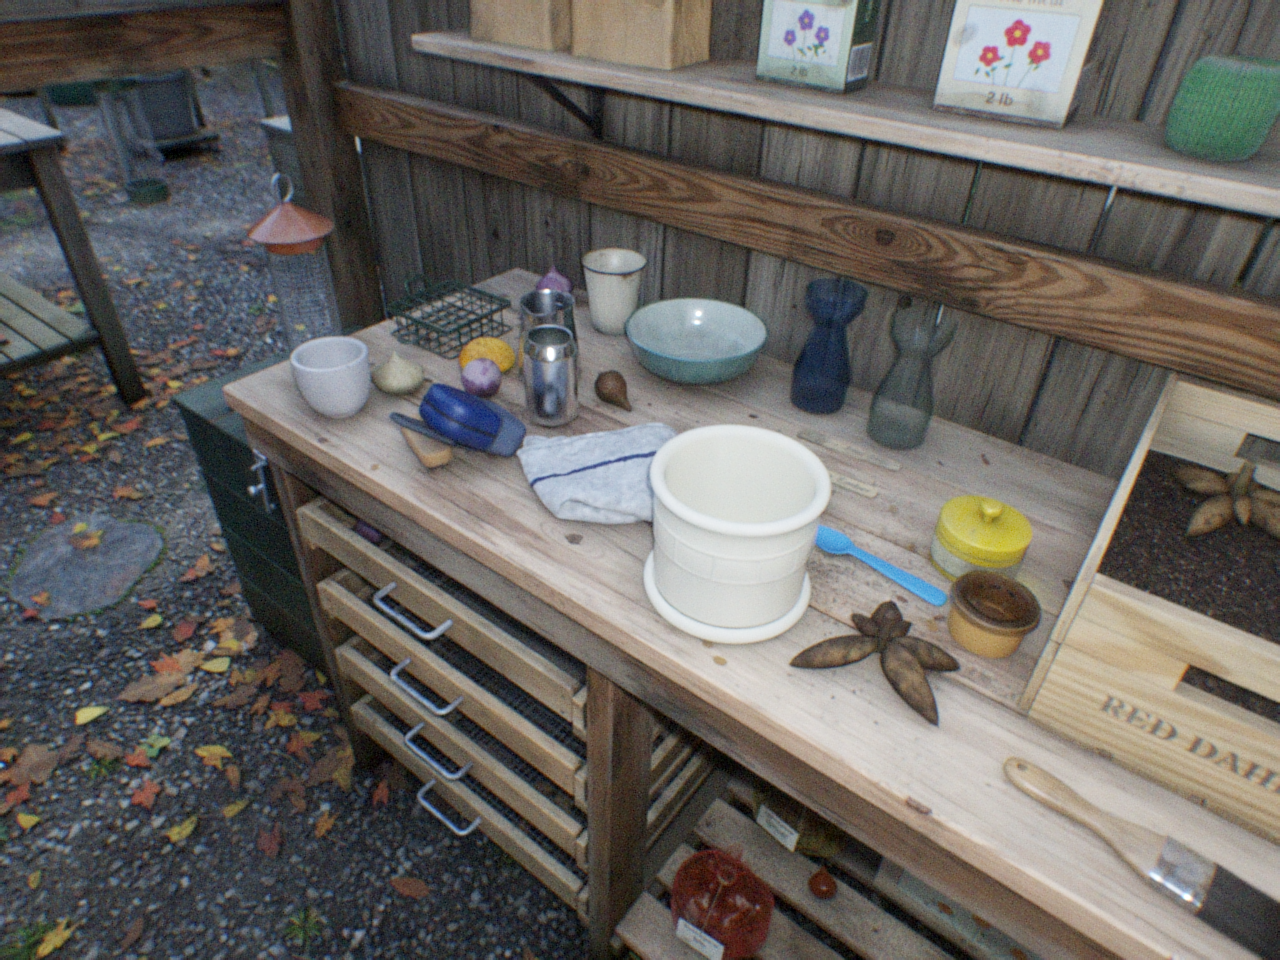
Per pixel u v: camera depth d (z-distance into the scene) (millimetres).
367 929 1357
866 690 700
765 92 859
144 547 2088
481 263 1560
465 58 1058
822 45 849
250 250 3760
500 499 901
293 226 951
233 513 1602
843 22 825
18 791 1528
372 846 1469
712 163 1154
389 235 1700
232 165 4804
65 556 2053
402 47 1429
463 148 1395
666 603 756
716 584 704
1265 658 538
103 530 2137
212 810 1518
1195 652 565
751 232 1122
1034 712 670
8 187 2213
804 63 870
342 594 1247
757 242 1123
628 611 768
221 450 1484
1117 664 605
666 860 1317
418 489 911
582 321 1271
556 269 1305
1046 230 927
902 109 811
